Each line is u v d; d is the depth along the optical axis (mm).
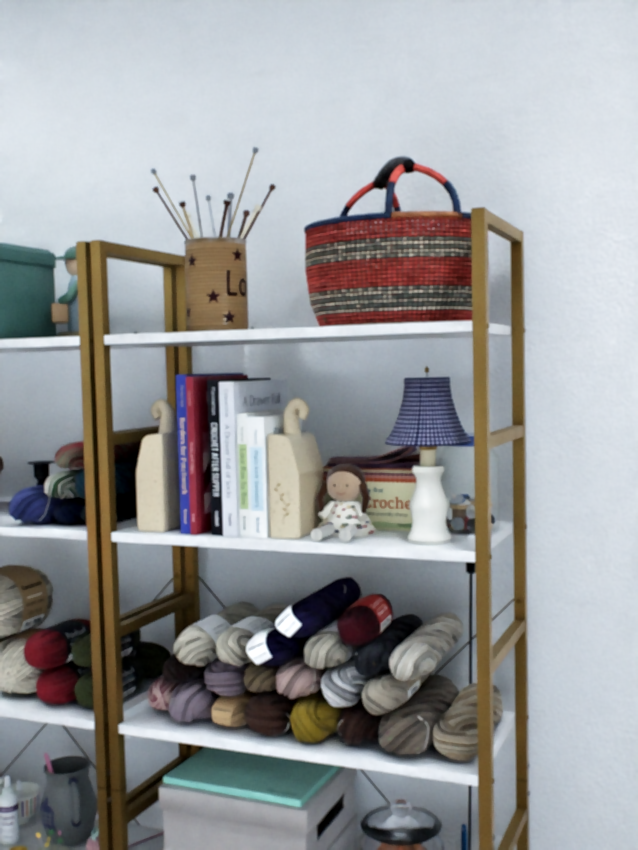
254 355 1946
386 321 1513
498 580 1786
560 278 1707
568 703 1752
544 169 1704
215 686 1663
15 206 2147
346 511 1597
